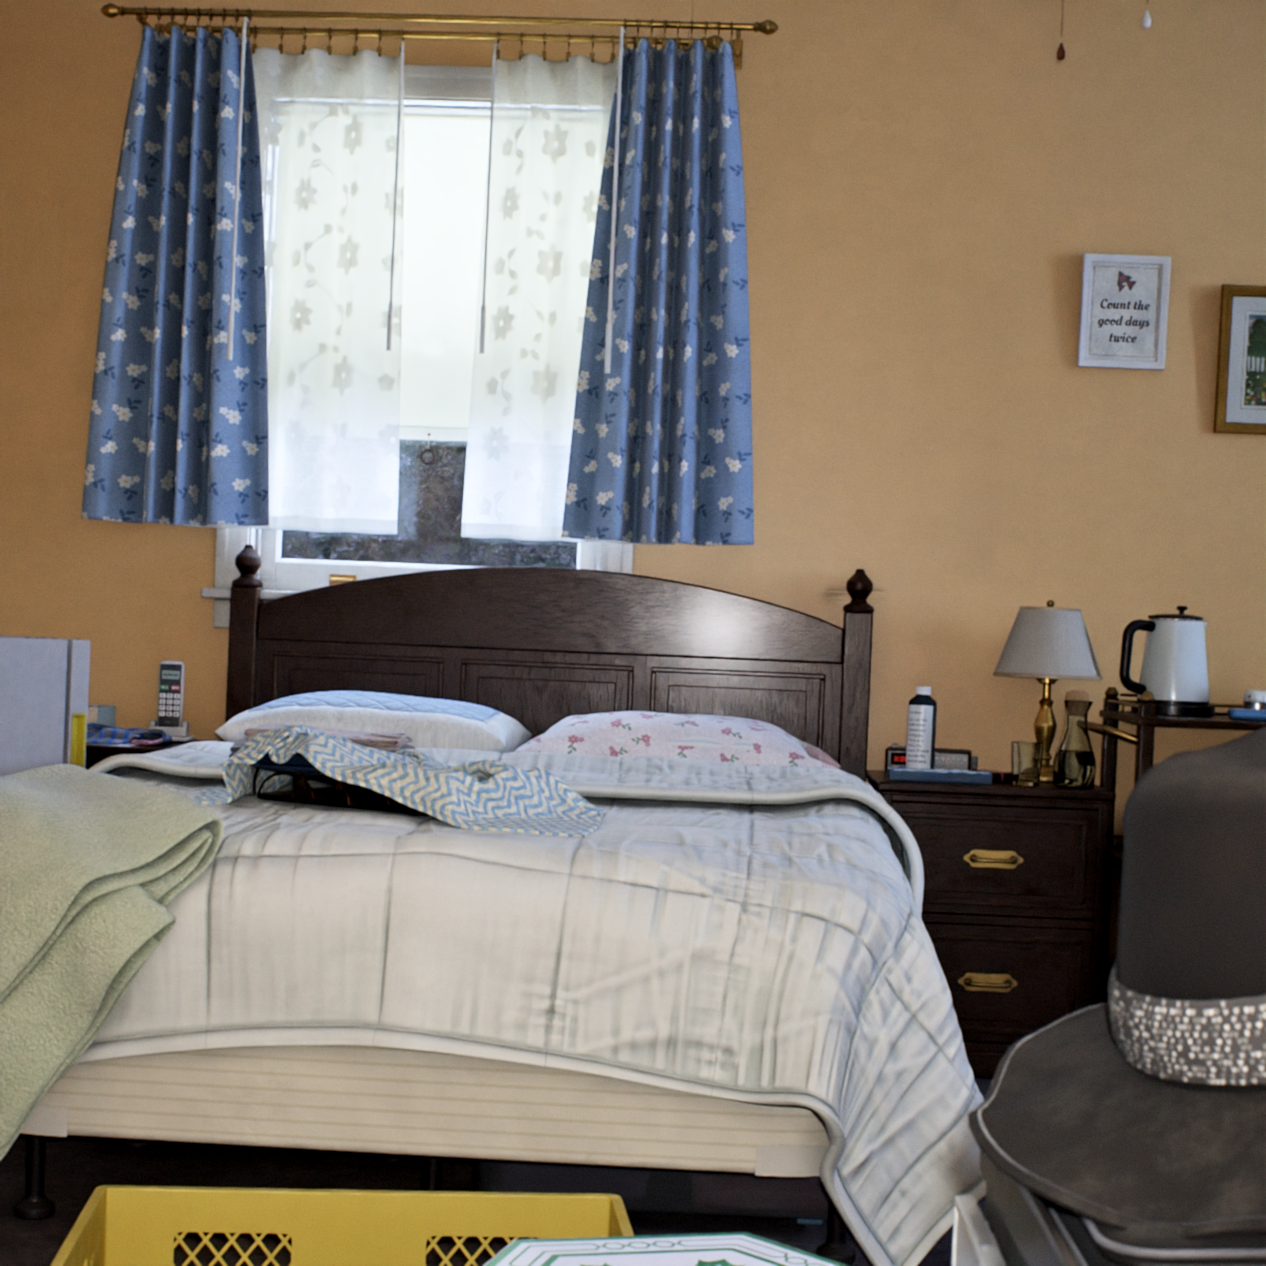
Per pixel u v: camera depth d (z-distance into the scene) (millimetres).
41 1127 2731
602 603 4646
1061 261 4659
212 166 4608
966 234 4668
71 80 4755
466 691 4669
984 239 4667
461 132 4722
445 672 4671
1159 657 4413
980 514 4669
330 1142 2715
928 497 4674
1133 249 4652
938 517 4673
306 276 4633
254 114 4589
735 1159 2692
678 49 4536
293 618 4676
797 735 4633
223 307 4532
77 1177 3219
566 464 4612
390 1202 2325
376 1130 2712
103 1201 2272
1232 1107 874
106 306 4558
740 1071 2661
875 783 4321
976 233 4667
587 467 4560
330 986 2694
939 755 4479
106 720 4616
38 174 4759
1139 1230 835
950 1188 2765
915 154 4673
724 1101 2693
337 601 4671
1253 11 4639
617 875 2711
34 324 4760
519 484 4628
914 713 4405
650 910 2679
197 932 2698
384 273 4671
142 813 2737
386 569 4785
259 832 2813
